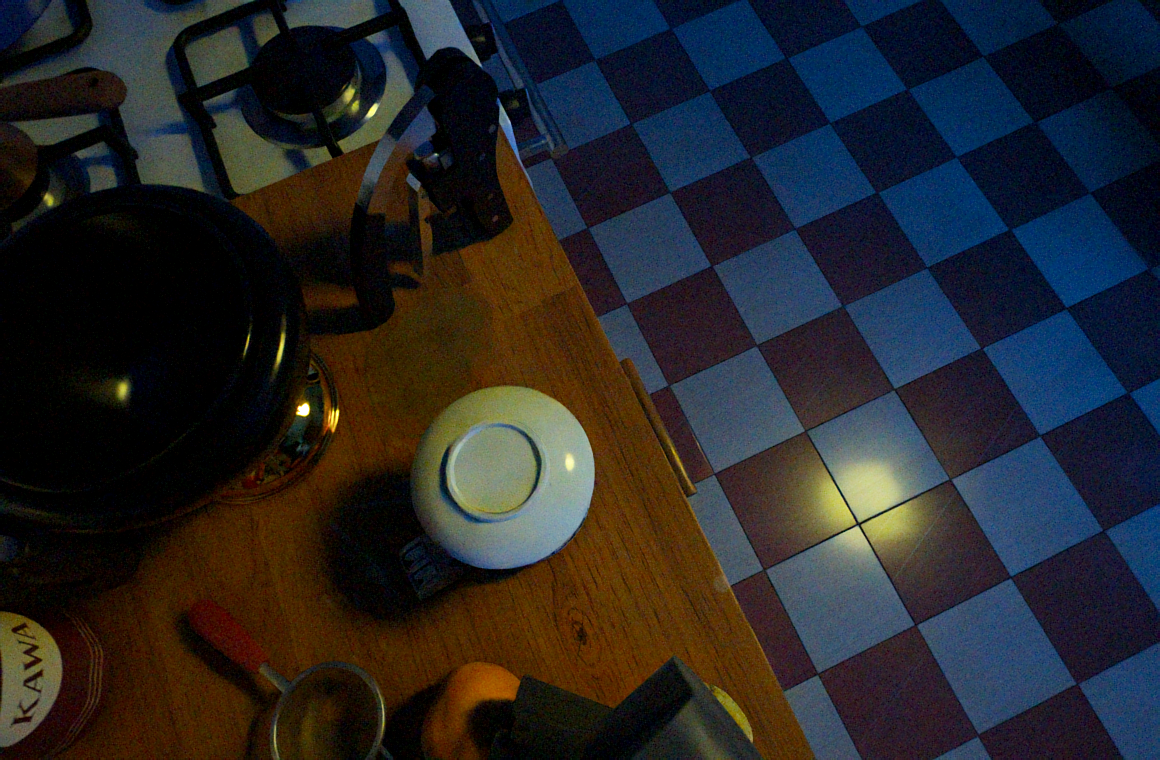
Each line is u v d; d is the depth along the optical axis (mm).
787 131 1630
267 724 471
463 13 1778
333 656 481
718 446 1424
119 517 360
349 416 531
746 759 229
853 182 1583
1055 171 1565
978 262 1512
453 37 692
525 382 532
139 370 487
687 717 226
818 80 1667
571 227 1586
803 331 1487
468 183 491
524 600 486
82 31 698
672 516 497
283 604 493
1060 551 1332
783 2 1738
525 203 577
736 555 1360
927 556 1342
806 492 1388
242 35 706
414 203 482
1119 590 1306
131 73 699
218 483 373
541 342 541
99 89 498
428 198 482
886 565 1341
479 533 405
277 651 484
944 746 1246
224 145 669
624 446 514
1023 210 1542
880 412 1428
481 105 444
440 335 547
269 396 375
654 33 1730
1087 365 1434
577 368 533
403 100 674
